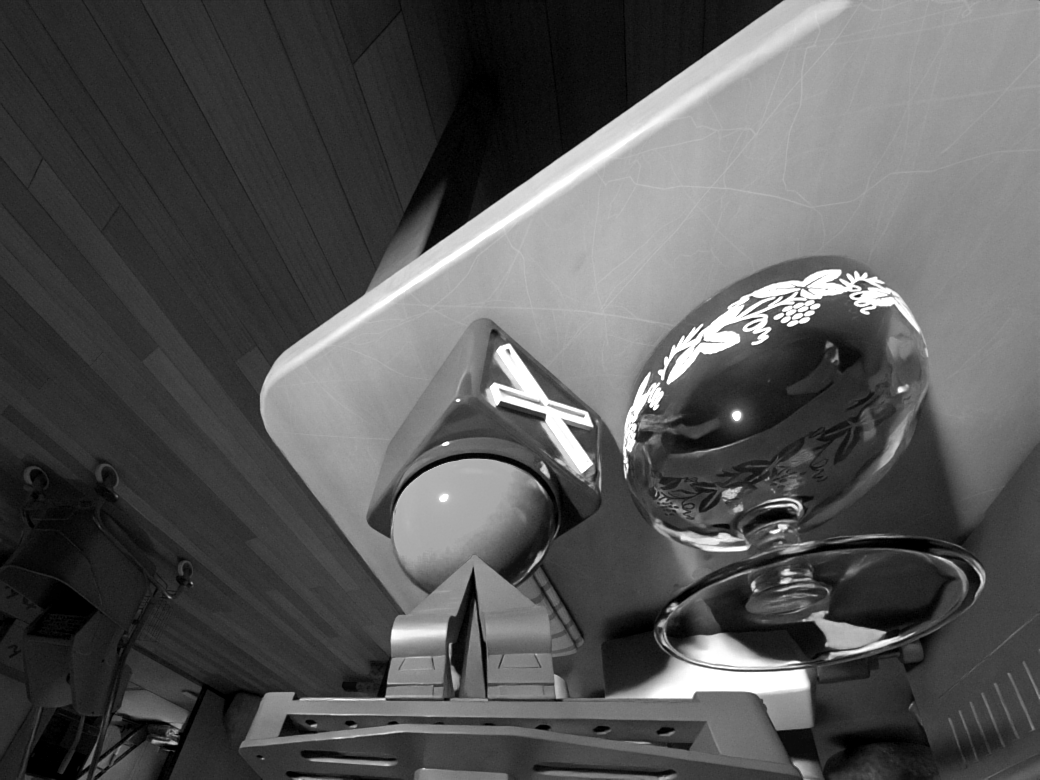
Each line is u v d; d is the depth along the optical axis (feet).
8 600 6.326
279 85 1.905
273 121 2.005
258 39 1.809
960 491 0.731
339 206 2.213
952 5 0.383
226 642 7.774
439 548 0.659
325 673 7.976
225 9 1.762
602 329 0.650
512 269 0.613
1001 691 0.715
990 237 0.490
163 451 4.007
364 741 0.387
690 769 0.317
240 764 11.257
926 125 0.437
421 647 0.460
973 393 0.614
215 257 2.540
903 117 0.437
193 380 3.286
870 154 0.460
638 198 0.526
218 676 9.655
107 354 3.263
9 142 2.296
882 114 0.438
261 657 8.021
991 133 0.433
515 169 1.961
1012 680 0.691
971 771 0.789
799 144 0.465
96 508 4.238
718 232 0.535
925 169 0.460
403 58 1.765
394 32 1.716
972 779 0.788
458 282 0.640
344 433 0.913
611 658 1.257
